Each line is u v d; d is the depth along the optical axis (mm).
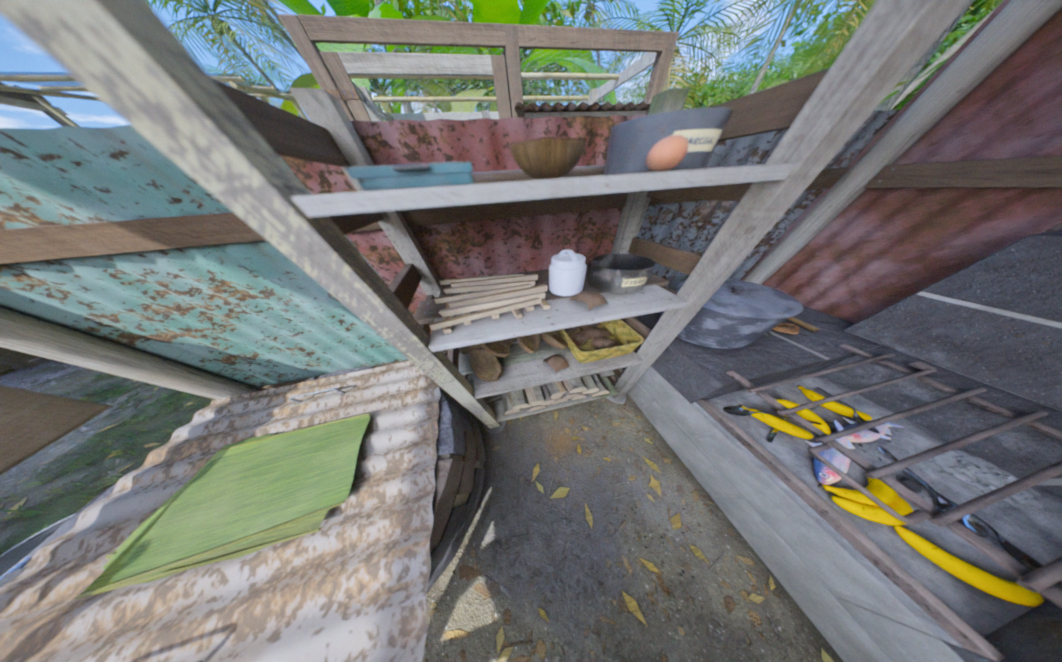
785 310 571
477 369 705
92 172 368
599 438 946
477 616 572
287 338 748
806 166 283
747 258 965
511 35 994
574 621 557
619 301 518
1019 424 438
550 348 829
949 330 564
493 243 642
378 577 401
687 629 538
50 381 1489
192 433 678
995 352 518
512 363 775
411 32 930
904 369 579
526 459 891
